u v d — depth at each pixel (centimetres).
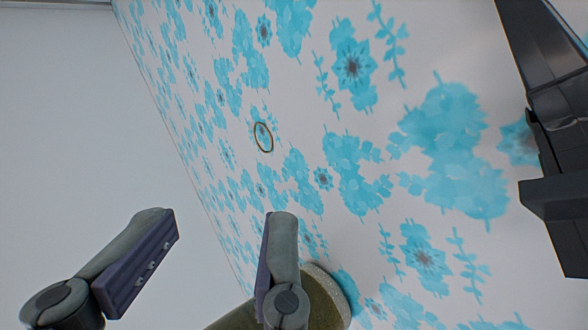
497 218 9.1
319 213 18.4
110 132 46.1
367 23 10.1
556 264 8.2
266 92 17.7
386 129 11.3
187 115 36.2
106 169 44.9
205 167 39.6
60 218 40.4
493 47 7.4
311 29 12.4
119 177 45.8
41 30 42.6
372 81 10.9
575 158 5.5
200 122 32.6
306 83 14.2
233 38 18.4
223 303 53.1
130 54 50.0
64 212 40.8
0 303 35.4
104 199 44.1
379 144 11.9
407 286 14.1
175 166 51.7
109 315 6.4
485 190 9.0
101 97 46.1
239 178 29.1
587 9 5.8
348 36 11.0
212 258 53.2
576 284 8.0
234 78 20.7
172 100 39.6
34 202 38.9
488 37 7.4
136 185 47.2
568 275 5.6
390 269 14.6
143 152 48.7
